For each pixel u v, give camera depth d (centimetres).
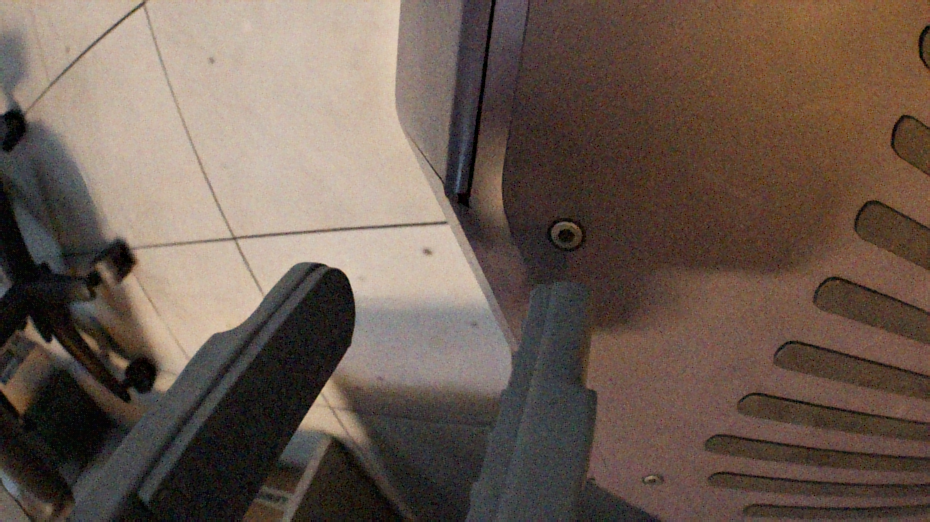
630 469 15.4
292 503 64.2
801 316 9.9
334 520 71.8
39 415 110.3
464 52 9.0
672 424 13.4
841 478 13.3
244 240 51.9
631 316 11.4
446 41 10.2
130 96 43.6
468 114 9.7
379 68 35.7
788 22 6.4
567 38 8.0
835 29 6.0
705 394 12.3
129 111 45.0
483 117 9.5
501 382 54.2
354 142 40.4
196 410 6.7
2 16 39.7
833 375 10.5
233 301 59.8
